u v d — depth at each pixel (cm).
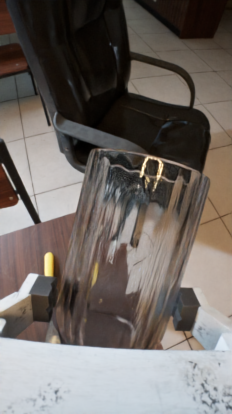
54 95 58.6
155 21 282.6
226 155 159.5
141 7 309.8
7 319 8.4
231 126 177.4
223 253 121.3
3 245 38.7
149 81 199.1
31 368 5.5
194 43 255.8
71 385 5.3
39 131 155.0
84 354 6.2
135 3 318.0
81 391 5.2
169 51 236.3
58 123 63.9
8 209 123.0
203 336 9.9
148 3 291.0
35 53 48.9
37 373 5.4
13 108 165.9
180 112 94.1
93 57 69.5
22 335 32.0
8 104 168.0
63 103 61.0
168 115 95.3
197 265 116.8
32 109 166.6
